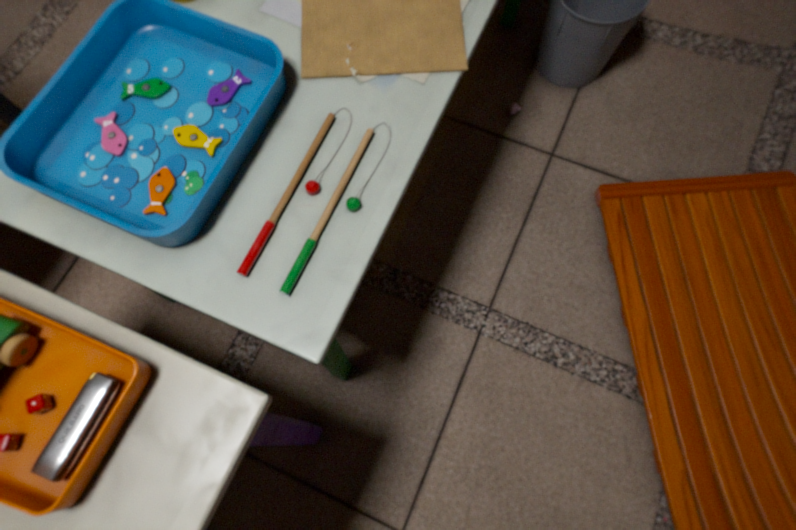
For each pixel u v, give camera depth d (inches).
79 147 32.16
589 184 56.12
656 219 53.19
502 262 53.34
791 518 44.26
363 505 46.03
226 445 20.30
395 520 45.58
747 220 52.91
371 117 32.66
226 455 20.18
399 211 55.57
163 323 52.02
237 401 20.84
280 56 31.44
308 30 34.78
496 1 35.74
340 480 46.75
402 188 30.97
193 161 31.67
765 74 60.06
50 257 54.66
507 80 60.85
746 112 58.55
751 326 49.35
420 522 45.51
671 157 56.96
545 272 52.90
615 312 51.35
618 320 51.08
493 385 49.24
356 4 35.35
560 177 56.49
